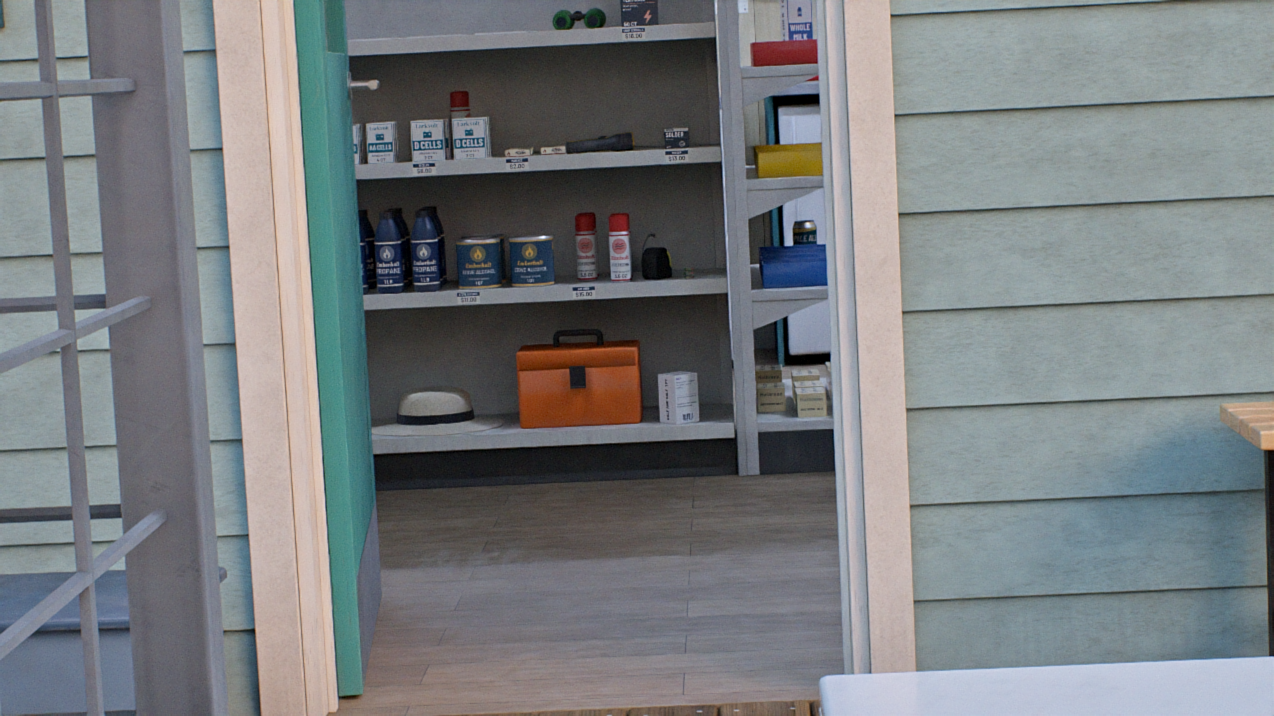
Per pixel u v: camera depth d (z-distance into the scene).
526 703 4.302
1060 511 4.195
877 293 4.136
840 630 4.724
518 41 6.459
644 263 6.587
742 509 6.035
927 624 4.220
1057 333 4.161
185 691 1.005
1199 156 4.120
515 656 4.648
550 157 6.488
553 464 6.547
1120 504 4.191
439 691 4.415
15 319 4.205
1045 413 4.178
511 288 6.528
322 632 4.284
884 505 4.174
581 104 6.824
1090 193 4.128
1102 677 1.762
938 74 4.118
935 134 4.133
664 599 5.074
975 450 4.184
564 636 4.791
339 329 4.317
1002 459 4.183
